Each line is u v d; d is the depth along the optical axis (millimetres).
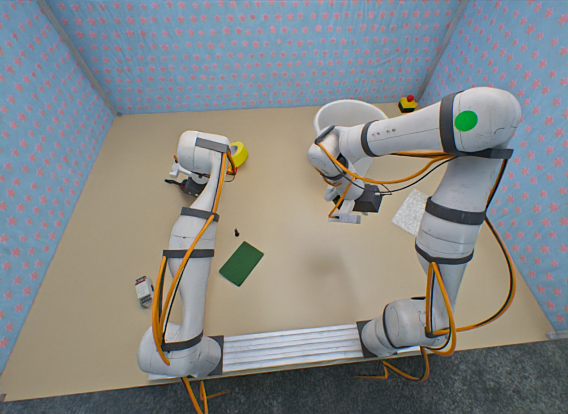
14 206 833
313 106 1488
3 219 796
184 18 1076
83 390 742
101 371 768
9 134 833
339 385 1448
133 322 843
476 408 1401
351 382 1457
